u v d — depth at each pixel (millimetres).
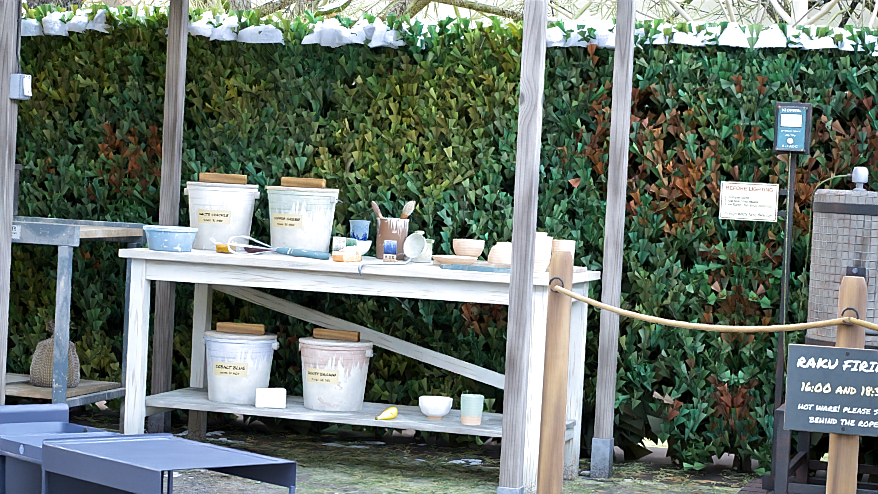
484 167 7746
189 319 8096
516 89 7874
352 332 7294
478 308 7751
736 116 7523
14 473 4629
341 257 7076
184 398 7404
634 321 7600
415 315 8035
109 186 8416
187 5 7902
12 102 6614
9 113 6600
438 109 7989
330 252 7912
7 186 6616
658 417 7812
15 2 6592
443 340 8005
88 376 8270
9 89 6594
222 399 7320
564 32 7659
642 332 7598
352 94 7908
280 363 8016
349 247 7106
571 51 7646
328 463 7477
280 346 8236
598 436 7418
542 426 5177
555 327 5154
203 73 8089
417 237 7187
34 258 8302
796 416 4469
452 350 7769
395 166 7838
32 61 8275
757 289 7490
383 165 7856
